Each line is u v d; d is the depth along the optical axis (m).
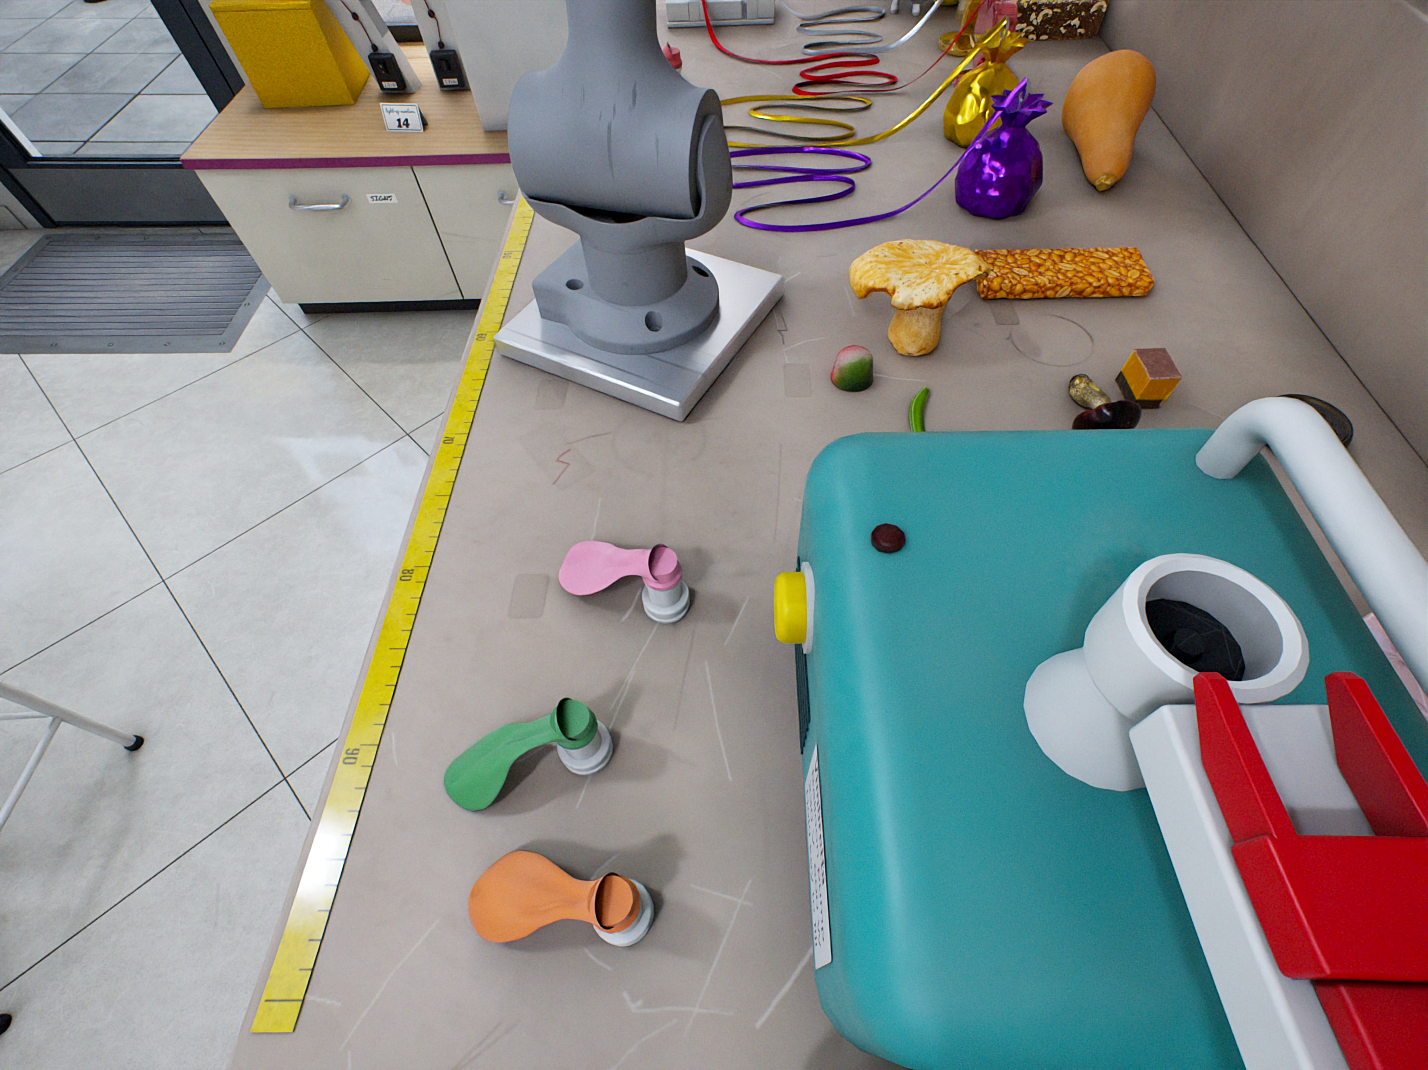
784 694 0.326
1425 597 0.161
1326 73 0.457
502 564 0.373
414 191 1.620
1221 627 0.151
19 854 1.159
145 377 1.839
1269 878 0.106
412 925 0.275
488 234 1.709
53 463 1.668
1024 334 0.467
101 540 1.531
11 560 1.506
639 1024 0.254
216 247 2.176
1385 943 0.099
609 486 0.402
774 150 0.616
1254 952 0.109
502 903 0.264
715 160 0.365
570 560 0.371
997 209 0.535
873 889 0.167
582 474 0.408
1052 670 0.182
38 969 1.064
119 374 1.848
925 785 0.176
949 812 0.172
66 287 2.070
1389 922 0.100
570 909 0.249
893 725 0.186
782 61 0.722
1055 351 0.456
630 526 0.385
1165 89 0.621
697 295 0.448
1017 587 0.208
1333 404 0.421
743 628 0.347
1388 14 0.416
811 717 0.239
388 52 1.650
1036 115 0.495
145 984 1.046
